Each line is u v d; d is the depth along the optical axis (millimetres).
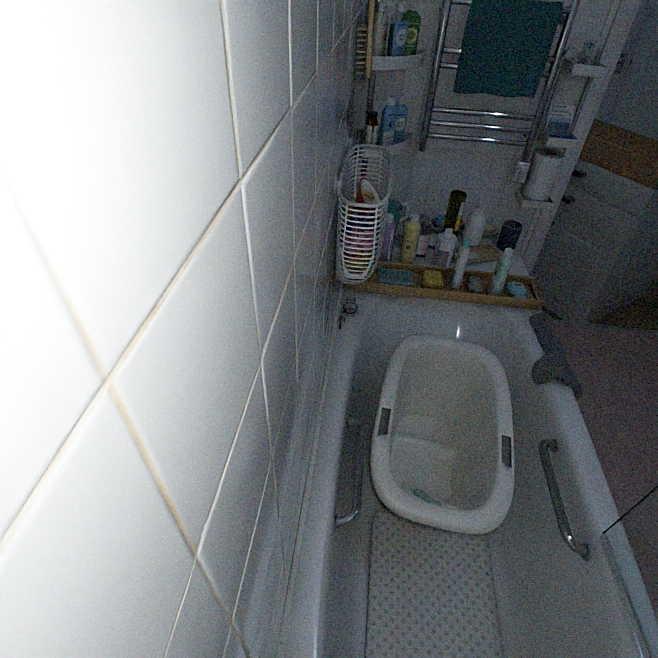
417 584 1130
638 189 1701
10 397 94
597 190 1849
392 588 1121
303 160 455
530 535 1113
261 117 275
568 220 2013
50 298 104
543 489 1102
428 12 1357
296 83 371
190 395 206
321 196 654
